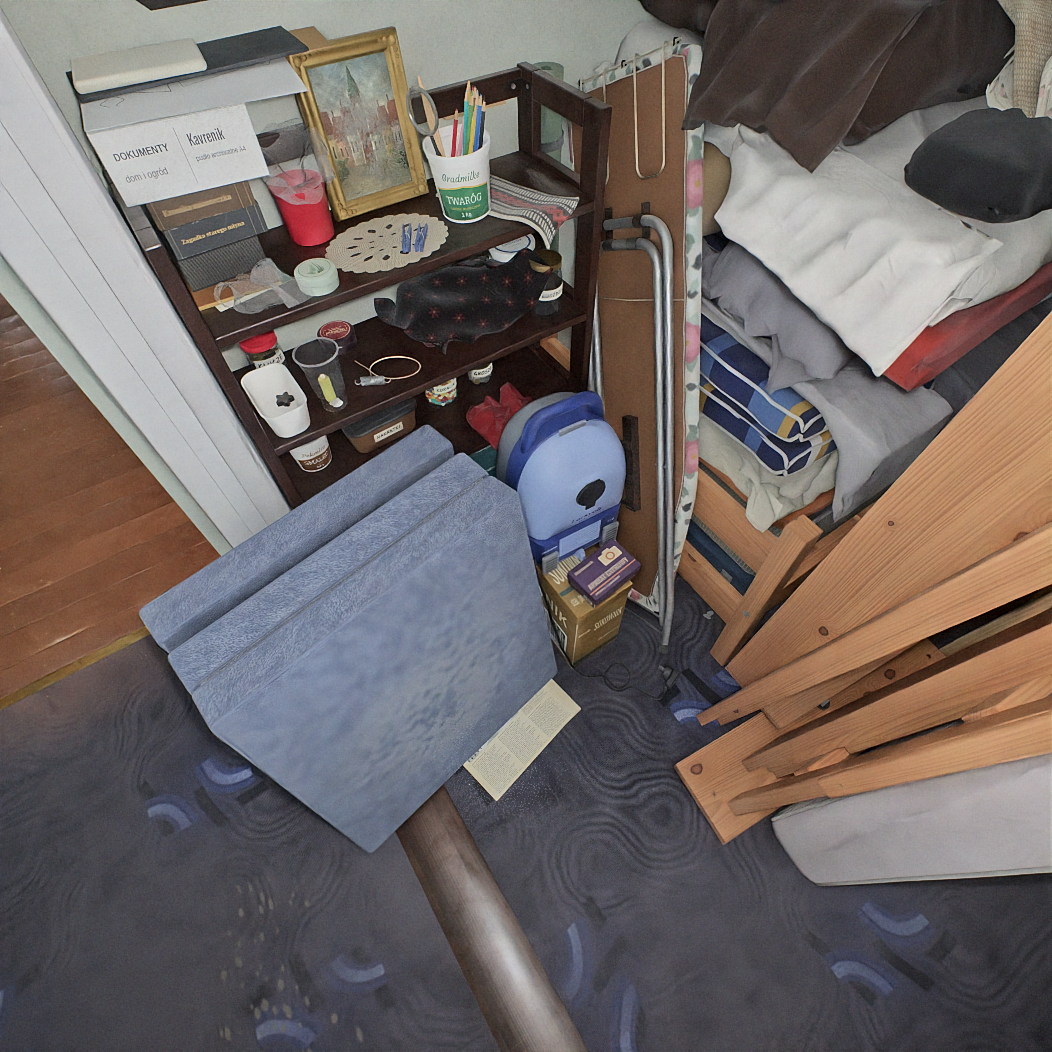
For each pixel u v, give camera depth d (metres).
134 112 0.716
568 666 1.581
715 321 1.195
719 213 0.773
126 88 0.746
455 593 1.064
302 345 1.175
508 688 1.381
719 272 1.116
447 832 1.349
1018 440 0.678
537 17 1.080
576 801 1.388
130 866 1.322
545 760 1.442
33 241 0.735
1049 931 1.232
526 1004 1.170
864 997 1.174
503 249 1.198
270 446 1.003
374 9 0.934
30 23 0.744
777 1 0.736
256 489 1.203
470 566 1.058
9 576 1.766
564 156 1.310
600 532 1.367
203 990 1.193
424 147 0.918
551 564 1.332
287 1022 1.163
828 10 0.691
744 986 1.186
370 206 1.010
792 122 0.702
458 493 1.072
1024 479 0.693
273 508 1.264
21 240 0.728
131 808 1.391
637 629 1.641
